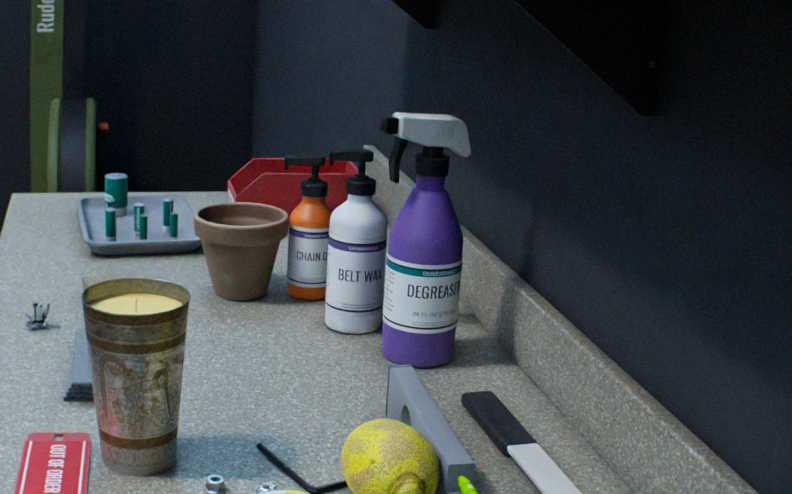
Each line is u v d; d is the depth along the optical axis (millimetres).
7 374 1069
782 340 747
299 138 2529
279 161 1729
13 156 3128
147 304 909
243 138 3295
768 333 764
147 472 901
